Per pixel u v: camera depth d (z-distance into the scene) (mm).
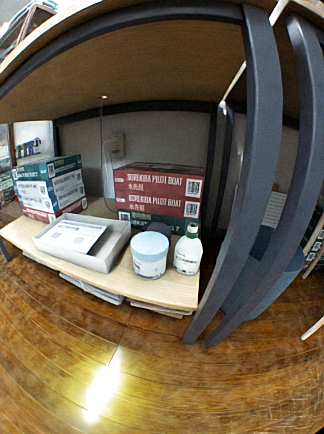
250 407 107
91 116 638
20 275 479
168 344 330
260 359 234
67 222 498
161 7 55
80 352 279
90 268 362
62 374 202
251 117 105
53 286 474
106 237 489
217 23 77
